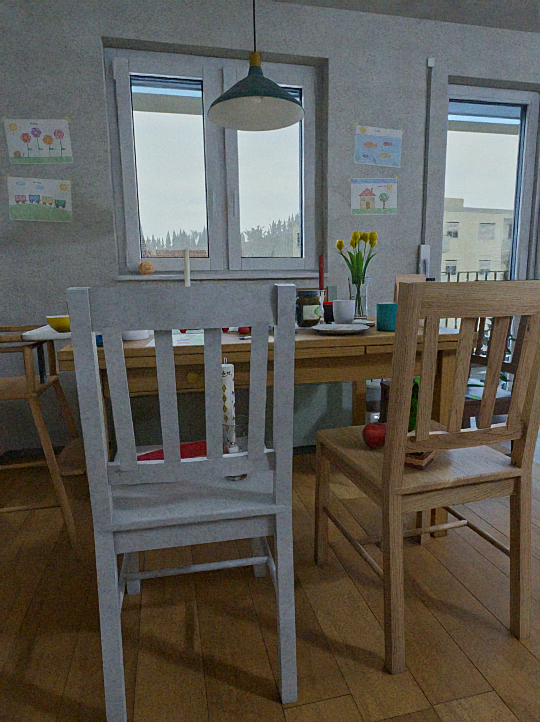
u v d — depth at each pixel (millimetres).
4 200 2292
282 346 878
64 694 1044
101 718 985
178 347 1296
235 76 2513
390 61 2610
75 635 1221
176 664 1122
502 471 1124
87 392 831
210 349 853
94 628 1244
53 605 1337
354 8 2499
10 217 2306
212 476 919
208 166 2557
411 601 1328
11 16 2176
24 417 2478
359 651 1152
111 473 893
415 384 2079
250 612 1295
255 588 1396
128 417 860
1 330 1721
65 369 1242
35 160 2291
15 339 1412
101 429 855
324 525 1482
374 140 2661
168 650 1165
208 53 2459
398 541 1057
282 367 890
